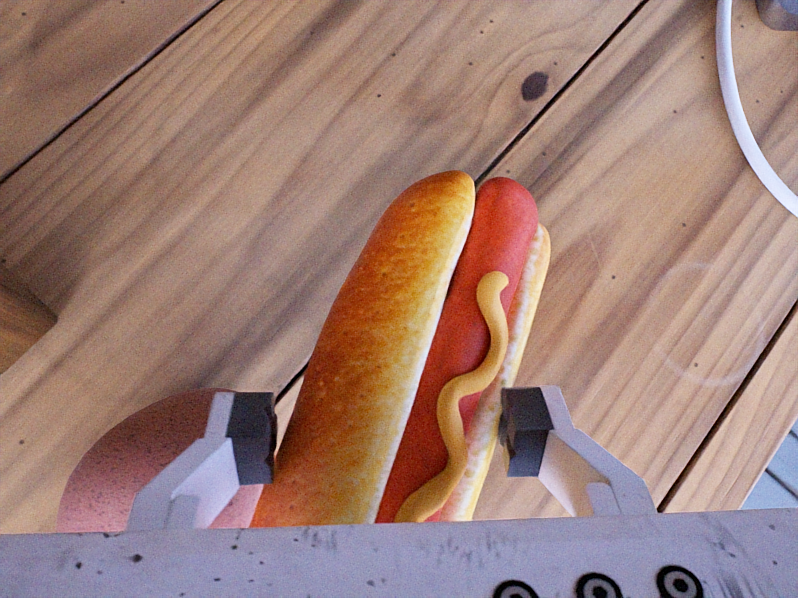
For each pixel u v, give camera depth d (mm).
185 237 276
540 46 321
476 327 166
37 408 252
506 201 171
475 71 313
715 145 318
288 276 277
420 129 302
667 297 294
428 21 317
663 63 327
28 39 291
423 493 158
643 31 331
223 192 283
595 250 296
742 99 327
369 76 306
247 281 274
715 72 329
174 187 281
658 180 309
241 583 114
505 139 305
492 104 309
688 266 299
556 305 287
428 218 169
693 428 280
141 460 198
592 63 322
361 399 159
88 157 280
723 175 314
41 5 296
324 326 175
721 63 324
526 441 161
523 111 310
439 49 314
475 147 302
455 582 116
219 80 296
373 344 162
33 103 283
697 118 321
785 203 309
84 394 255
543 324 284
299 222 283
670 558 121
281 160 290
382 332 162
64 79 288
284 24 308
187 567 117
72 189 276
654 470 273
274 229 281
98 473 198
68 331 260
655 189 308
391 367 160
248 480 163
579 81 318
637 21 332
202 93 294
